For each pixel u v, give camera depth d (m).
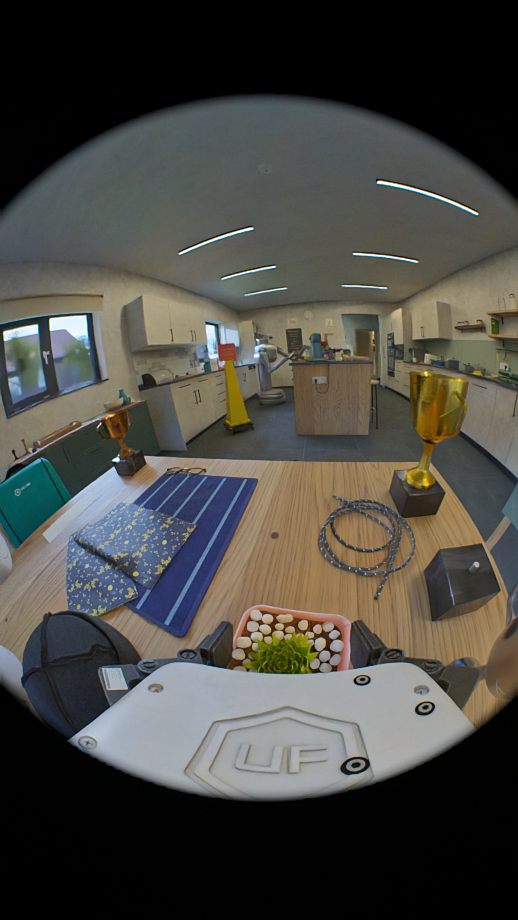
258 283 3.283
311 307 4.956
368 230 1.229
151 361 2.473
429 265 1.576
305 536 0.275
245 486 0.404
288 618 0.109
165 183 0.437
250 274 2.787
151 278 2.064
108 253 1.049
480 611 0.083
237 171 0.478
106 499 0.396
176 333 2.471
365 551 0.227
